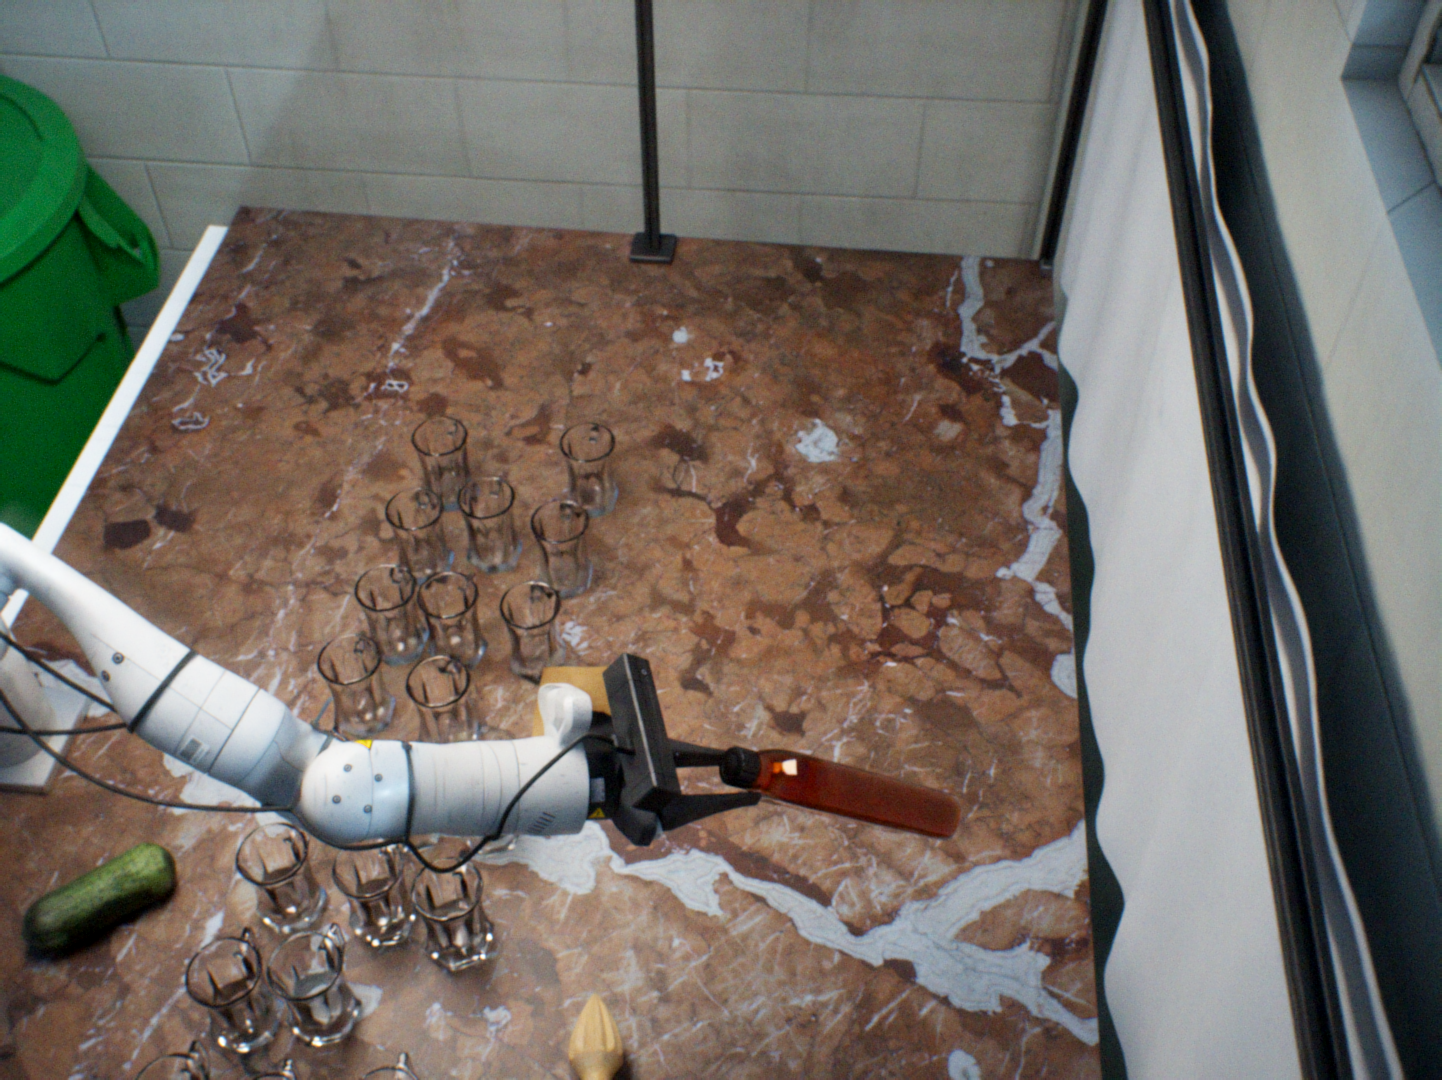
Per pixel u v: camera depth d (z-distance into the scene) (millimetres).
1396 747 973
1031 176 2683
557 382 2019
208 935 1481
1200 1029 1082
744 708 1658
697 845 1544
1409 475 980
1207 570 1218
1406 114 1132
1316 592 1139
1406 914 943
